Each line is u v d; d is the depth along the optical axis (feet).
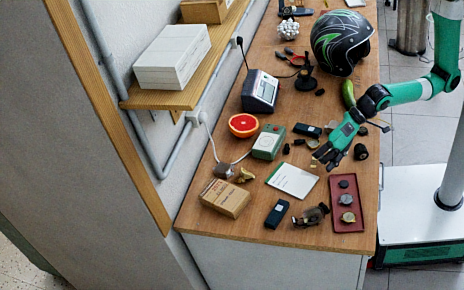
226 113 5.348
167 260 4.464
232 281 4.925
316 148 4.559
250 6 6.236
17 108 3.151
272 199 4.184
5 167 4.036
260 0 7.089
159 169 3.742
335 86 5.332
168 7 3.845
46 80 2.782
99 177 3.547
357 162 4.311
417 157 7.716
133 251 4.565
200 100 4.622
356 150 4.290
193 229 4.096
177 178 4.303
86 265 5.525
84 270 5.742
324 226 3.817
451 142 7.791
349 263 3.865
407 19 9.527
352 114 3.992
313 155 4.134
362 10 6.753
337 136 3.975
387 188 6.178
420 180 6.139
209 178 4.568
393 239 5.503
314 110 5.061
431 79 4.210
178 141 4.179
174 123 4.139
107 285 5.939
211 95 5.098
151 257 4.537
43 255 5.907
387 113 8.811
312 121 4.922
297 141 4.642
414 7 9.181
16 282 7.292
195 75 3.222
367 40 5.418
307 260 4.030
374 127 4.640
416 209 5.771
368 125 4.684
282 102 5.294
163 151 3.966
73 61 2.575
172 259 4.402
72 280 6.416
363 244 3.580
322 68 5.605
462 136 4.695
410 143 8.023
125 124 3.294
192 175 4.680
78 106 2.894
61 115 3.037
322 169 4.341
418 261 5.796
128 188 3.534
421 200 5.864
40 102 2.995
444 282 5.725
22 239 6.103
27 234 5.415
